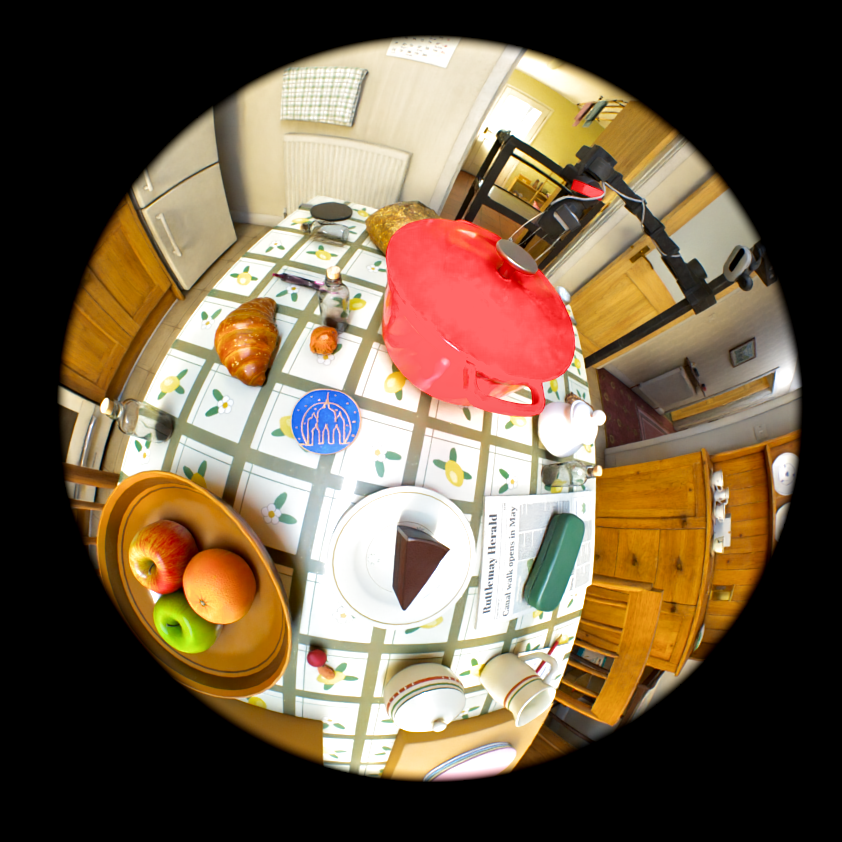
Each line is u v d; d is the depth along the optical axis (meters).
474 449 0.306
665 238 0.302
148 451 0.148
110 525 0.067
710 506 0.500
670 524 0.673
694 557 0.479
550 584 0.232
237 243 1.020
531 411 0.187
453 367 0.201
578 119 0.921
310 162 0.712
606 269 1.017
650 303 1.074
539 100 1.357
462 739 0.110
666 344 1.434
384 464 0.258
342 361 0.279
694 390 1.683
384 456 0.261
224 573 0.116
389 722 0.126
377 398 0.281
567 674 0.715
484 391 0.232
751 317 0.643
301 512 0.208
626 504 0.967
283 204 1.012
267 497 0.199
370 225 0.338
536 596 0.224
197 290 0.842
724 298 0.682
